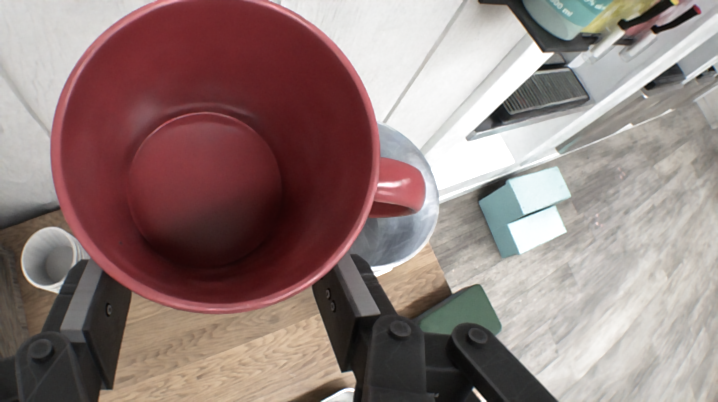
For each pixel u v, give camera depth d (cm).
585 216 181.1
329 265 8.8
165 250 15.4
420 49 38.8
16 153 24.6
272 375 33.4
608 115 118.7
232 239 16.7
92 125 8.5
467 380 7.8
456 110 61.5
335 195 11.4
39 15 15.9
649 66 79.1
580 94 88.6
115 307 8.3
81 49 19.9
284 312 35.9
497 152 136.4
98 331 6.8
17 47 16.7
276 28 9.4
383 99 47.2
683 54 81.7
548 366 142.5
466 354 7.5
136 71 9.4
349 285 9.3
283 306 36.1
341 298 9.2
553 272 160.7
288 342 35.0
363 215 9.2
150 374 30.1
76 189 7.1
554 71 88.1
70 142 7.0
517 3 30.1
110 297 8.0
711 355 183.2
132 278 6.9
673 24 55.1
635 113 128.5
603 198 191.9
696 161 264.1
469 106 58.3
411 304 40.0
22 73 18.6
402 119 56.2
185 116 16.2
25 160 26.0
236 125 17.2
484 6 34.6
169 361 31.1
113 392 28.4
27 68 18.5
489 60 47.6
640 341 164.3
